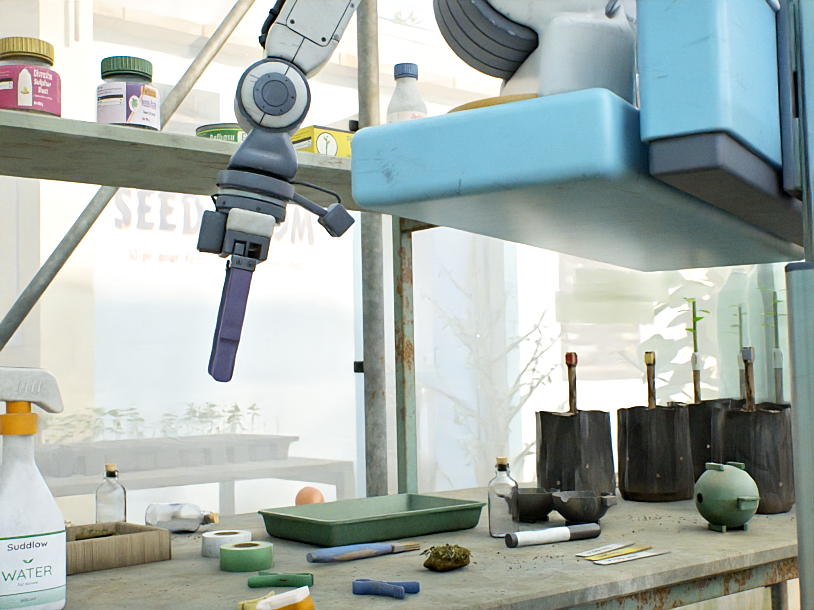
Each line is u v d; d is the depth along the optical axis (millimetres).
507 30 630
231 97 1810
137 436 1667
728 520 1347
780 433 1520
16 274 1560
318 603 977
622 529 1399
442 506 1508
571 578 1069
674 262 994
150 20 1721
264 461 1808
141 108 1231
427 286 2060
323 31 939
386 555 1234
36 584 947
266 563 1162
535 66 628
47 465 1574
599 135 557
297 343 1865
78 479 1603
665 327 2510
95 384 1627
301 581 1053
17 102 1147
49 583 956
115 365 1650
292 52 934
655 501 1686
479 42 665
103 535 1228
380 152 628
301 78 930
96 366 1630
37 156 1215
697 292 2601
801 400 586
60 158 1228
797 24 656
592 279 2361
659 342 2492
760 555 1230
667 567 1126
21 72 1149
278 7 940
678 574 1133
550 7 623
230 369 905
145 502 1669
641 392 2442
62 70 1623
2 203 1554
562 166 567
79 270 1621
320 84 1931
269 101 918
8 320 1503
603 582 1060
